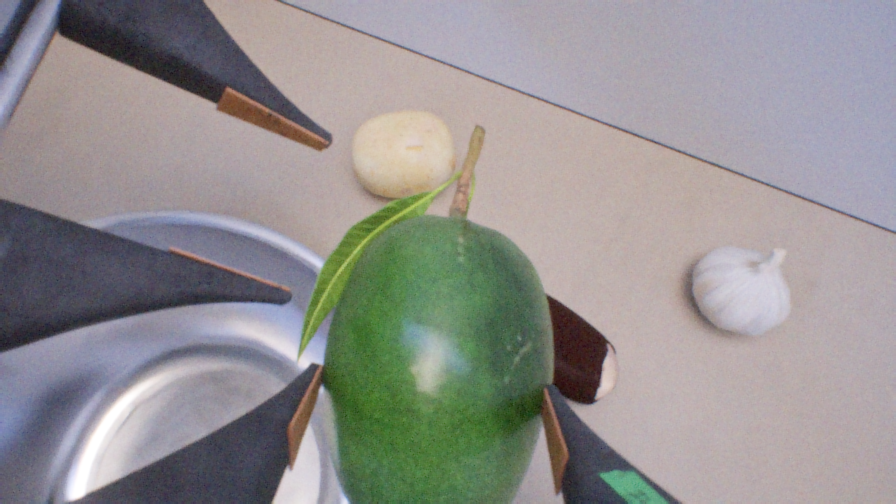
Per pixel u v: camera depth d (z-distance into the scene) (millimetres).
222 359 356
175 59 163
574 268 387
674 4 316
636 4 326
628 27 342
